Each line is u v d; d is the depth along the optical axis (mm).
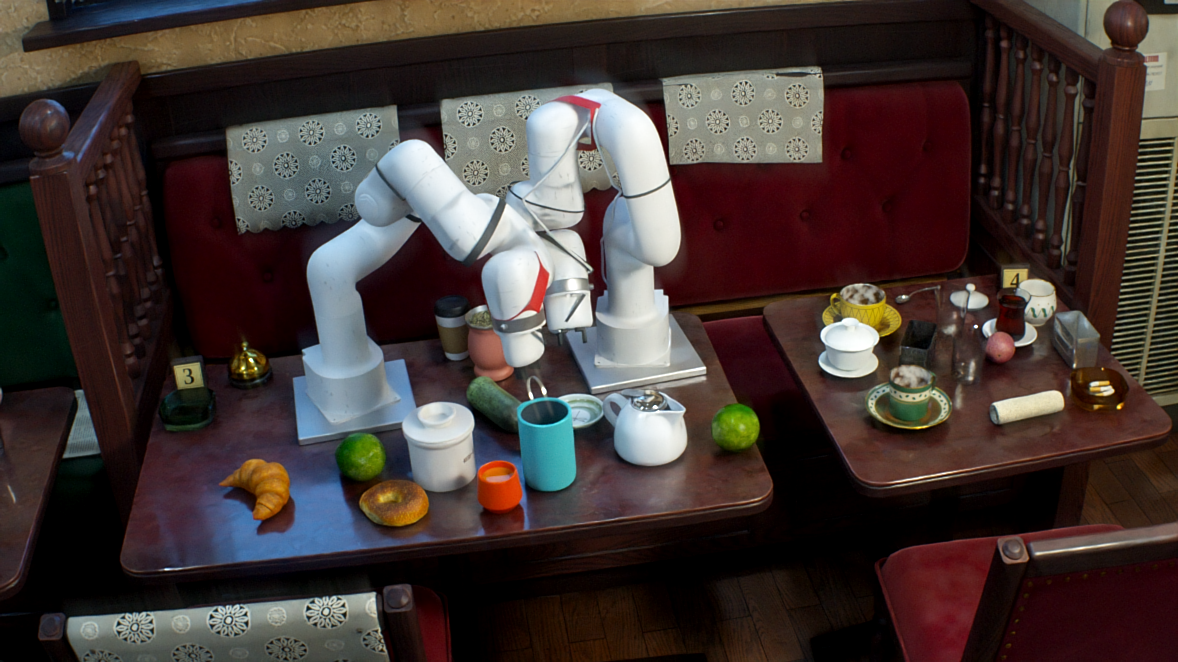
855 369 2170
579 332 2338
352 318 2076
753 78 2700
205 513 1928
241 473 1955
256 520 1909
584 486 1953
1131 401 2060
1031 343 2246
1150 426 1991
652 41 2709
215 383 2270
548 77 2713
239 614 1472
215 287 2669
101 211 2273
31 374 2675
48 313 2641
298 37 2593
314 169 2615
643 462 1976
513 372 2255
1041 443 1975
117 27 2389
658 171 1980
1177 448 3001
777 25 2718
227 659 1508
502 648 2559
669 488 1937
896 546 2703
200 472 2026
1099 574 1536
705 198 2752
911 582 2070
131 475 2215
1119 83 2142
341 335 2079
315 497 1956
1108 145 2201
